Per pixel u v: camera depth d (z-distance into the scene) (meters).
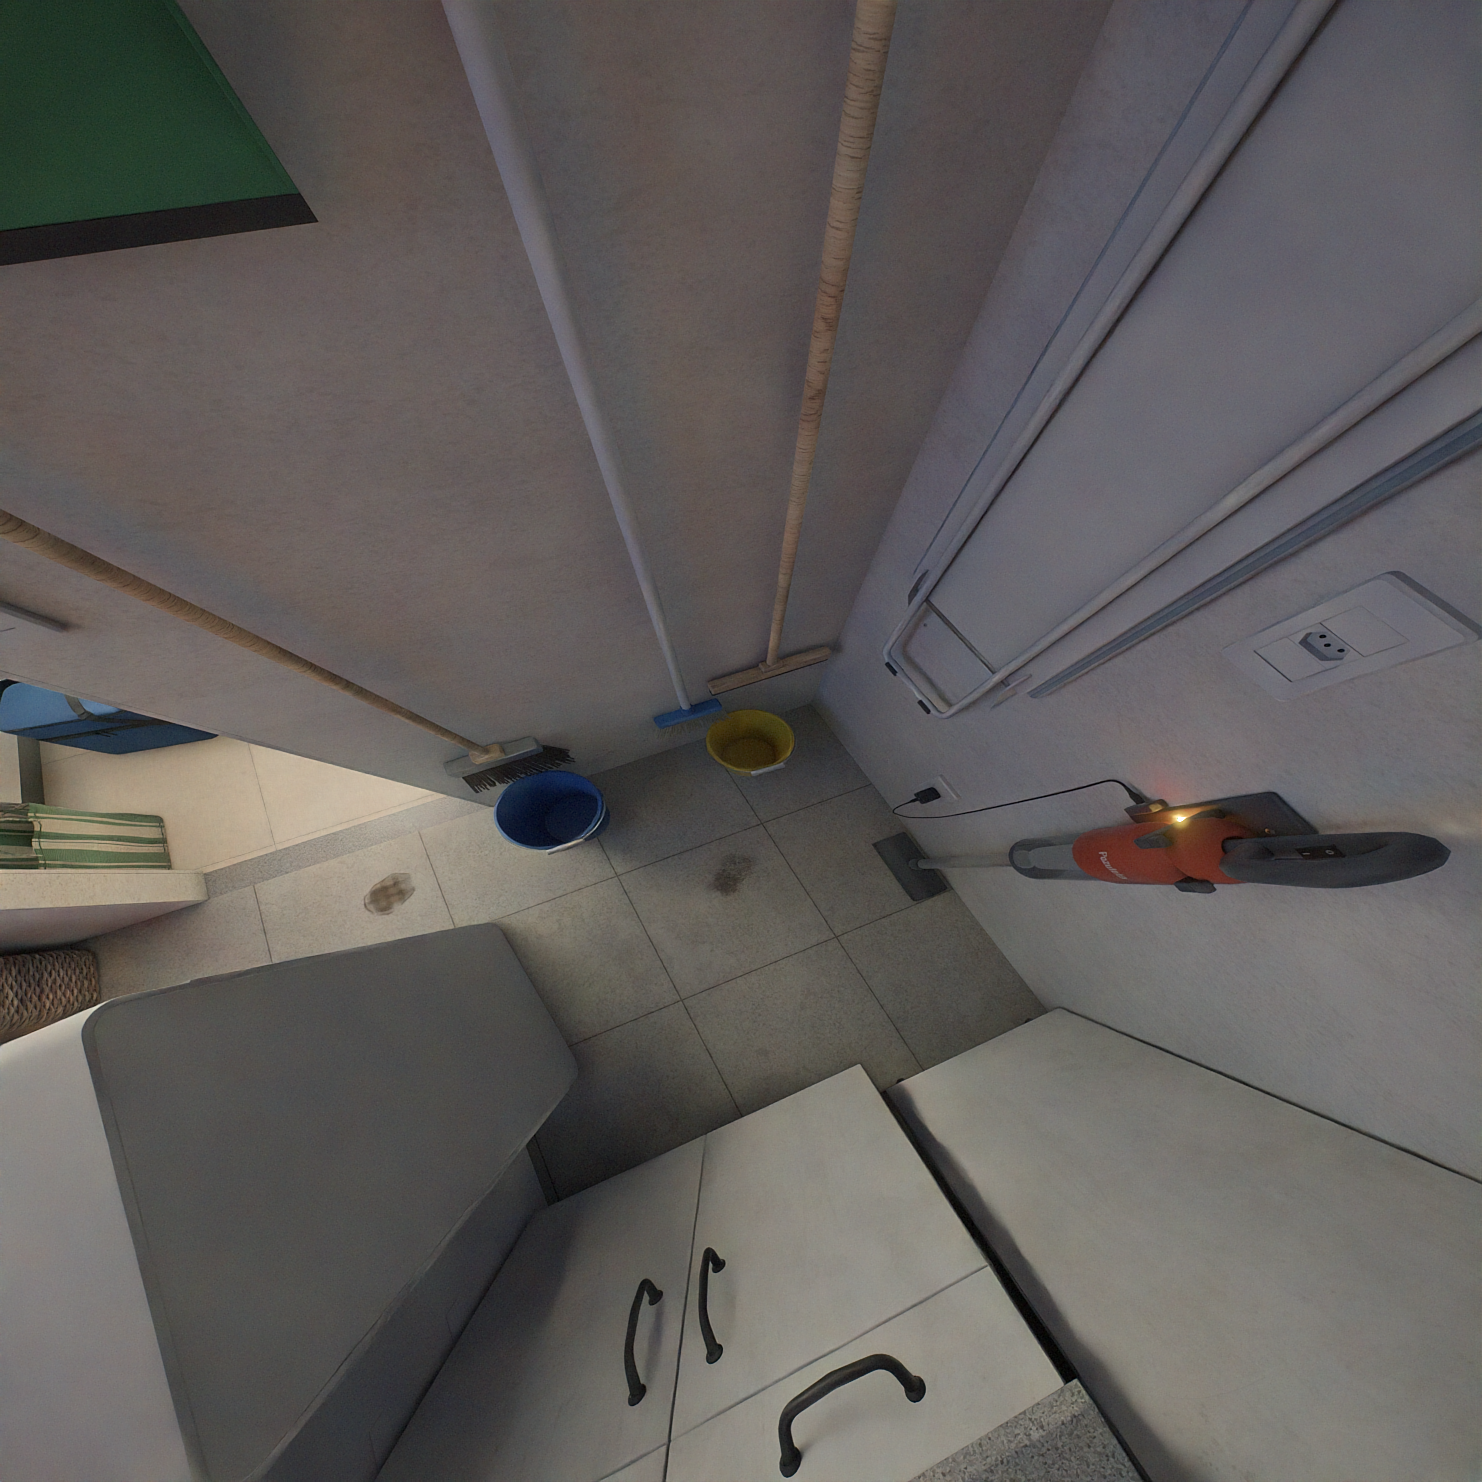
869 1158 0.773
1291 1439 0.378
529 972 1.261
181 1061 0.515
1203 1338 0.457
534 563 0.585
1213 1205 0.573
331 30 0.227
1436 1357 0.392
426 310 0.332
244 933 1.284
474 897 1.330
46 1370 0.376
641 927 1.309
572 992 1.245
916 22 0.288
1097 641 0.519
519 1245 0.891
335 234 0.286
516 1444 0.530
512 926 1.303
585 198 0.308
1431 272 0.245
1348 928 0.487
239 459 0.376
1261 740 0.464
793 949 1.295
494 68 0.231
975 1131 0.841
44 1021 1.121
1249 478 0.334
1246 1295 0.477
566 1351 0.625
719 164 0.315
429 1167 0.673
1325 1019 0.564
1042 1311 0.529
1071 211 0.380
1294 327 0.292
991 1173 0.739
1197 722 0.509
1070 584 0.511
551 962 1.271
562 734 1.106
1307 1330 0.436
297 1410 0.421
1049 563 0.519
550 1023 1.188
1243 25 0.254
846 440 0.576
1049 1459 0.366
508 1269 0.834
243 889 1.326
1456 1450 0.346
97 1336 0.383
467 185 0.286
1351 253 0.262
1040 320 0.438
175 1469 0.357
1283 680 0.412
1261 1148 0.620
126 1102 0.458
